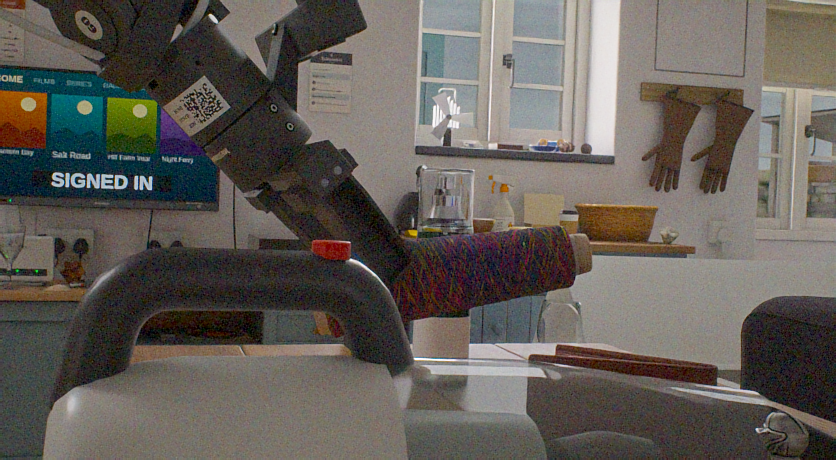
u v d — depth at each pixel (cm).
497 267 59.6
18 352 280.6
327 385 37.9
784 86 428.7
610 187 374.2
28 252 297.0
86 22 53.8
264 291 38.4
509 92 392.6
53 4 54.3
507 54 391.4
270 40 62.1
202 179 321.4
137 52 53.2
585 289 221.5
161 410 35.3
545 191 367.0
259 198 62.3
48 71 307.7
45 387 282.8
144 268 37.1
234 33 334.2
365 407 37.5
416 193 336.6
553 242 60.1
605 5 385.1
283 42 58.3
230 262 38.2
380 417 37.3
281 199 62.9
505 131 392.6
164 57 54.4
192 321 330.5
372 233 58.3
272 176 57.3
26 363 281.3
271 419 36.0
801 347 104.3
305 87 341.4
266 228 339.1
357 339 40.1
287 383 37.5
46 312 281.6
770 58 427.3
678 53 380.3
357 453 36.3
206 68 55.0
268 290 38.5
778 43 428.3
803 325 105.1
